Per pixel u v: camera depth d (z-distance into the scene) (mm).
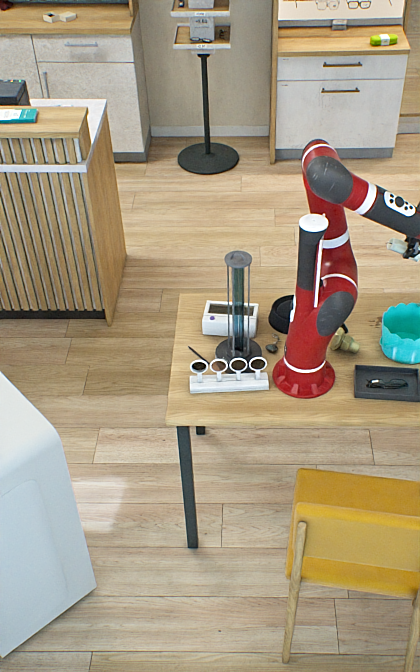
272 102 4834
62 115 3261
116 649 2620
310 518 2053
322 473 2572
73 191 3396
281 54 4627
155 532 2963
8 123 3207
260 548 2901
